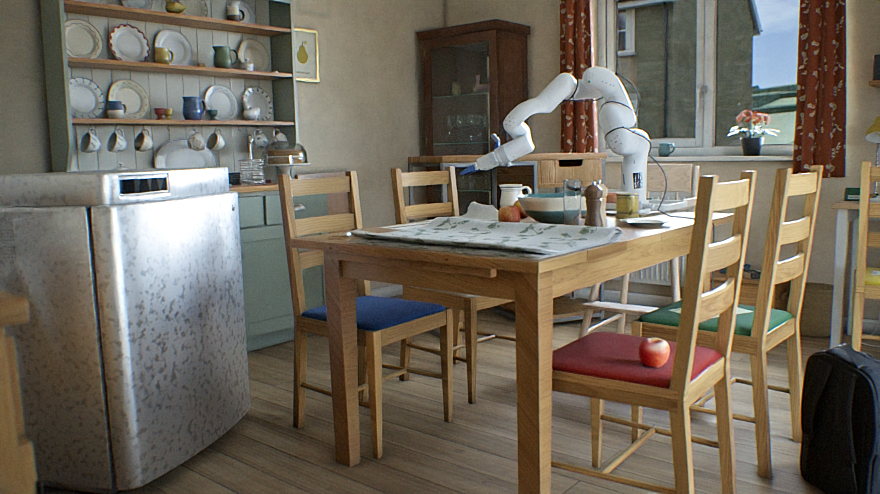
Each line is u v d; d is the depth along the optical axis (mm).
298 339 2567
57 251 2006
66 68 3058
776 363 3264
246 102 3852
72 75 3266
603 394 1773
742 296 3773
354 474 2241
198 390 2327
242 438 2546
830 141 3636
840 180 3747
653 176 3336
